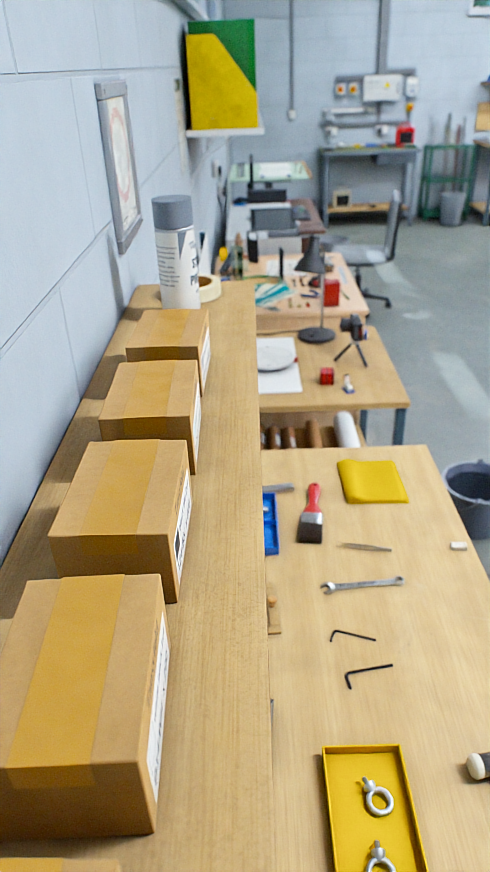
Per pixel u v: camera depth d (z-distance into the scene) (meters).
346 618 1.194
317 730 0.996
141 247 1.354
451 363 4.212
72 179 0.842
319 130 7.584
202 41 2.209
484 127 7.546
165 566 0.494
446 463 3.188
